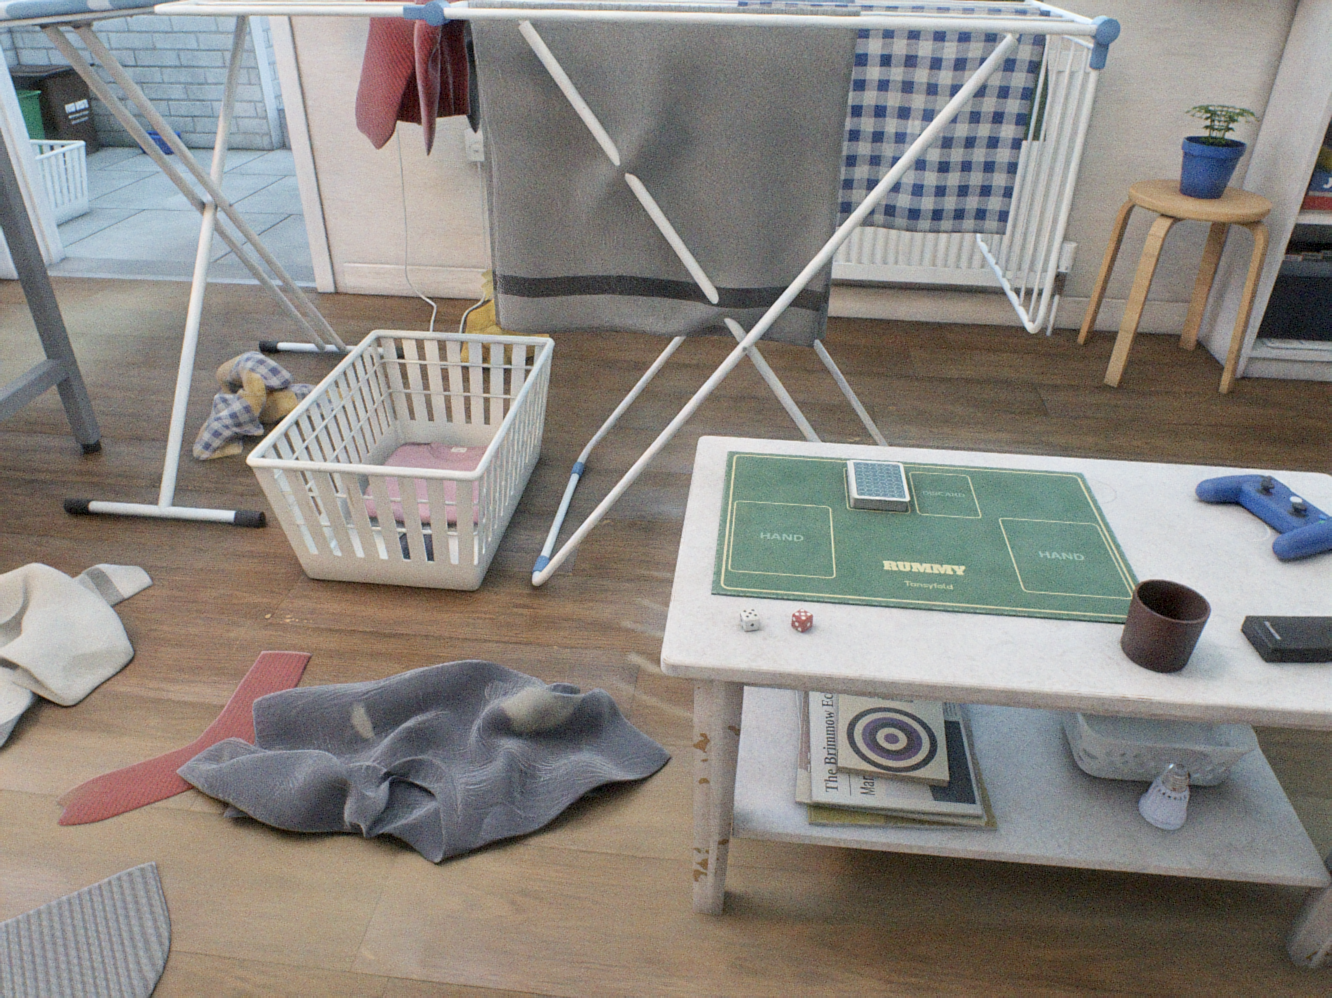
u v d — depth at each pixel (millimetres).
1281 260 2302
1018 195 1444
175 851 1186
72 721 1372
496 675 1365
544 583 1674
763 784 1113
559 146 1282
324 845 1198
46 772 1290
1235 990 1045
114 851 1184
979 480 1156
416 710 1327
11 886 1137
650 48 1201
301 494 1544
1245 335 2328
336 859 1181
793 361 2516
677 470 2018
